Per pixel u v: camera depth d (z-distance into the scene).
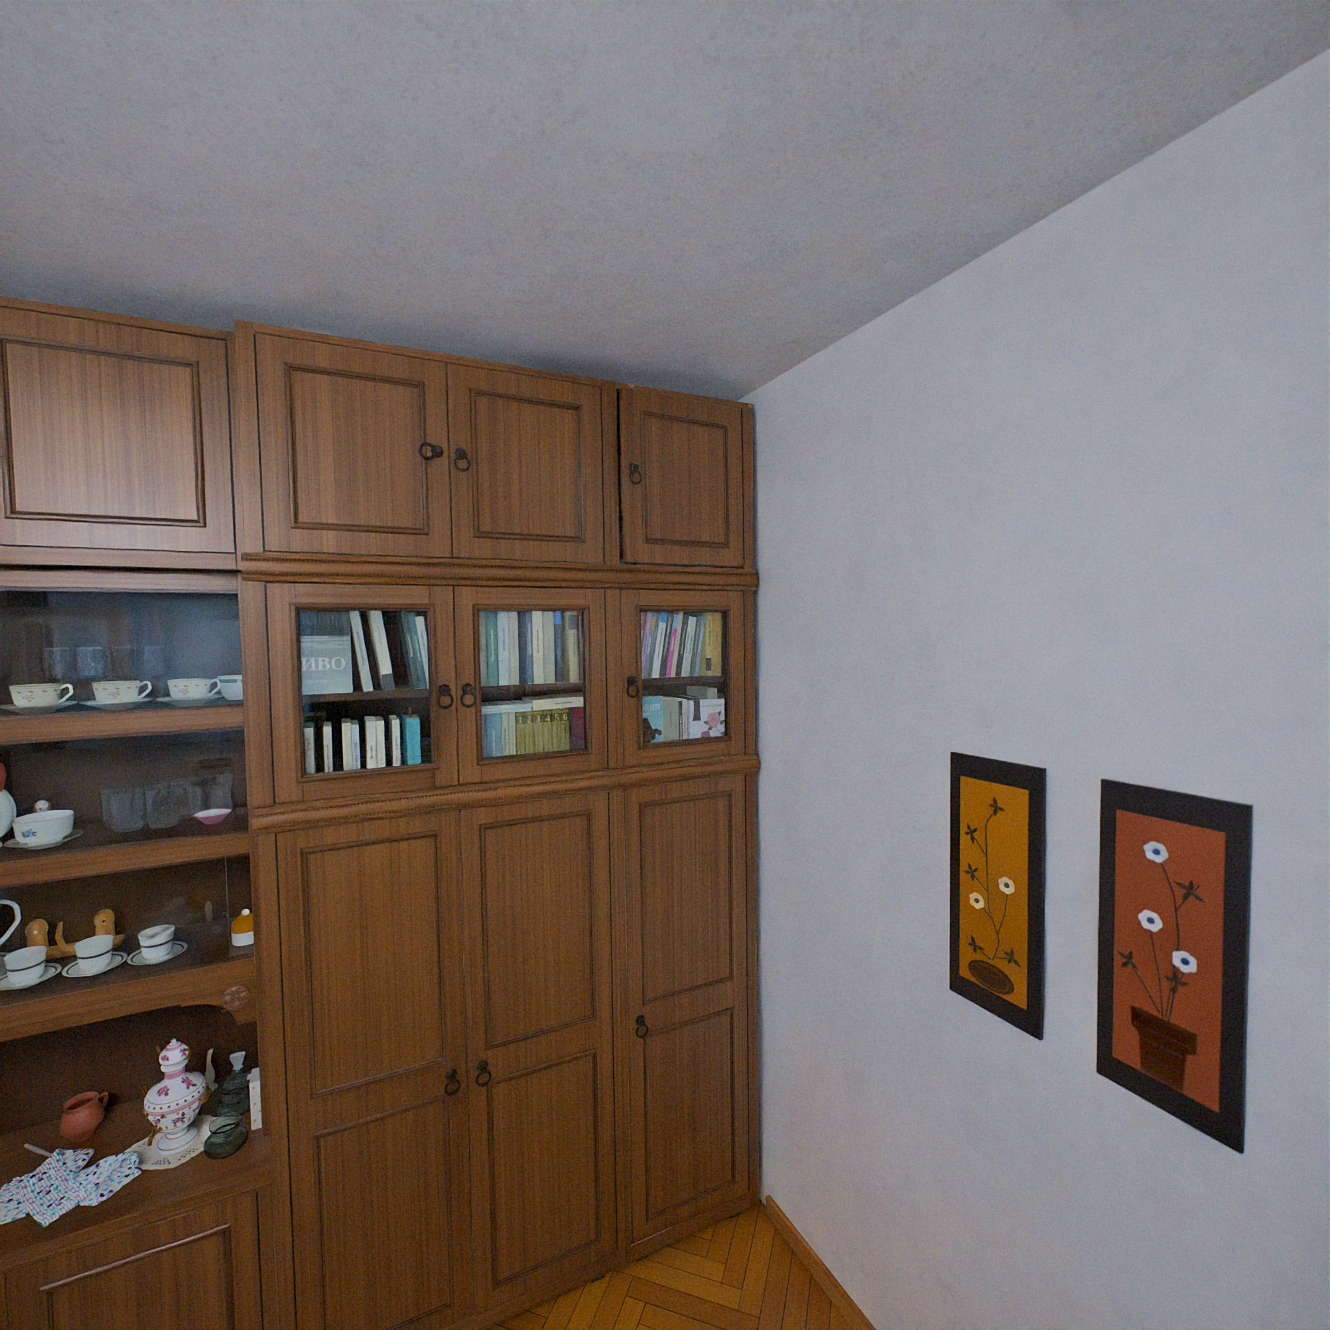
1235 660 0.976
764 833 2.072
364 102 0.925
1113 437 1.116
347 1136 1.570
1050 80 0.906
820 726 1.815
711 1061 2.005
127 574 1.464
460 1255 1.696
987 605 1.341
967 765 1.369
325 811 1.508
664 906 1.916
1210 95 0.936
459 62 0.863
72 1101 1.637
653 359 1.799
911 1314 1.591
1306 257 0.891
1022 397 1.259
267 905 1.480
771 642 2.005
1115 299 1.106
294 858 1.501
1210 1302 1.033
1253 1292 0.983
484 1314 1.728
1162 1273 1.093
